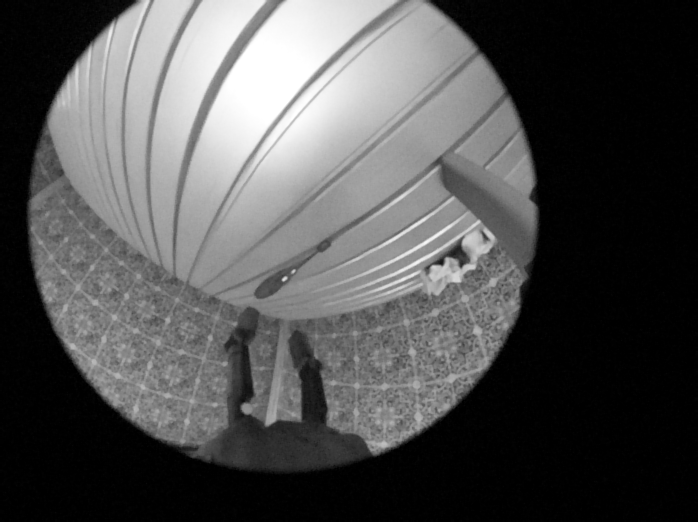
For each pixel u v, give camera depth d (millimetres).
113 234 283
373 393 142
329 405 176
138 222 193
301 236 144
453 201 84
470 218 88
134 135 84
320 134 80
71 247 139
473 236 97
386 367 174
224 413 169
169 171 110
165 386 146
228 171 106
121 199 156
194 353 275
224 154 96
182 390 166
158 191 130
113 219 225
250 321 78
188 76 57
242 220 140
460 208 85
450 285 171
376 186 96
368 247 144
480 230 89
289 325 531
